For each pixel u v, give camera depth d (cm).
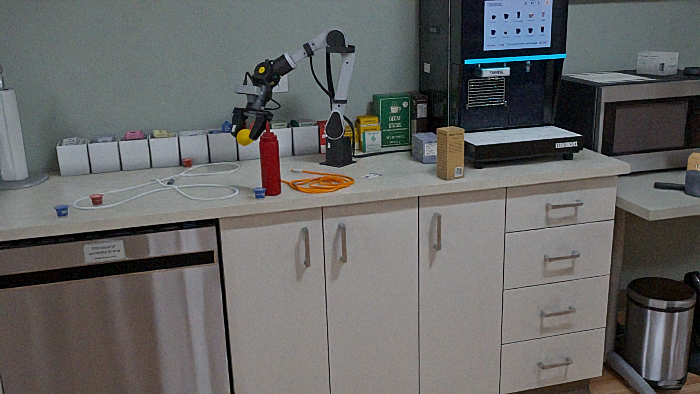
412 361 221.7
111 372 194.9
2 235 177.2
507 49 222.9
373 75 256.9
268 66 222.0
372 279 210.3
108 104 235.8
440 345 222.8
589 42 276.0
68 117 233.6
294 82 250.0
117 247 185.8
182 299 194.6
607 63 280.5
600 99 236.0
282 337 207.7
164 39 234.9
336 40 217.2
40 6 222.6
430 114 250.3
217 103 245.0
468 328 223.8
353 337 213.9
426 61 248.7
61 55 228.0
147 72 236.3
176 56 237.3
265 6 240.5
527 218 218.6
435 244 212.5
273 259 200.3
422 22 248.6
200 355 200.5
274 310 204.7
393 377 221.4
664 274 316.6
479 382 230.6
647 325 248.5
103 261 186.1
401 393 223.8
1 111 212.4
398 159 236.4
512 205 215.9
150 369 197.7
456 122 230.3
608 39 277.8
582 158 229.6
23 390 189.8
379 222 205.9
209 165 236.5
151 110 239.9
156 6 231.5
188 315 196.3
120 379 196.2
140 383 198.0
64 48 227.7
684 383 255.0
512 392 244.3
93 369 193.3
